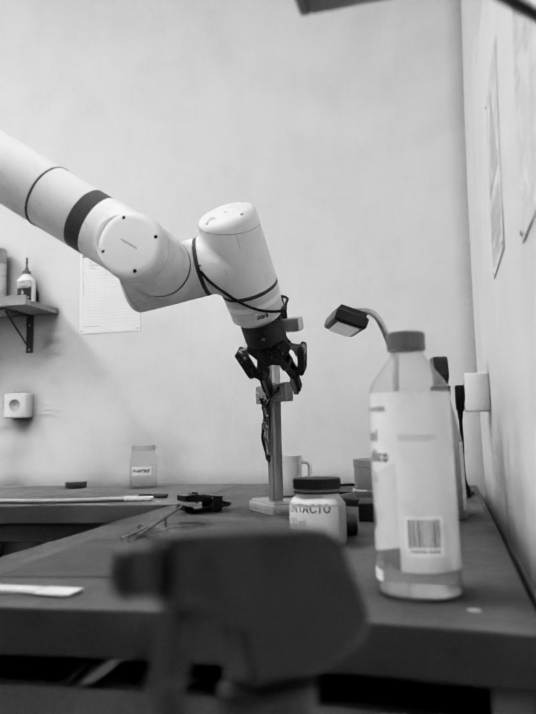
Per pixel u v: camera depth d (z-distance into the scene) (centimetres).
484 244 130.9
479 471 187.1
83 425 219.1
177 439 210.4
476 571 75.4
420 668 54.7
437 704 82.3
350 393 198.2
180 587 22.4
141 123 225.5
